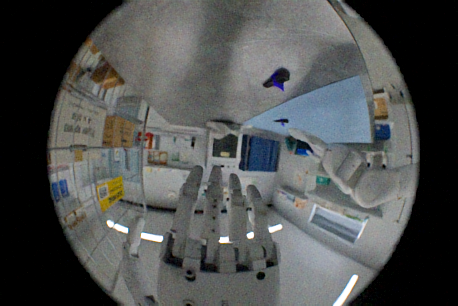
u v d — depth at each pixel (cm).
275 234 184.7
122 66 9.1
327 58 8.0
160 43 8.4
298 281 58.0
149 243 104.4
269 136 90.3
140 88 20.6
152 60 11.8
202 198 252.9
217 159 194.5
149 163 204.6
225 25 7.3
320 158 28.4
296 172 242.7
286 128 56.3
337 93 14.8
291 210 235.3
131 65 10.4
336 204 102.5
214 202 7.5
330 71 10.3
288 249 133.4
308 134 27.2
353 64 5.2
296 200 205.3
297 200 202.5
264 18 5.5
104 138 29.0
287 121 41.6
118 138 37.0
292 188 247.8
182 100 33.2
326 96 18.0
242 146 227.4
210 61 15.4
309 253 108.1
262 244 5.9
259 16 5.3
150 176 207.6
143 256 72.4
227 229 202.2
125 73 11.8
